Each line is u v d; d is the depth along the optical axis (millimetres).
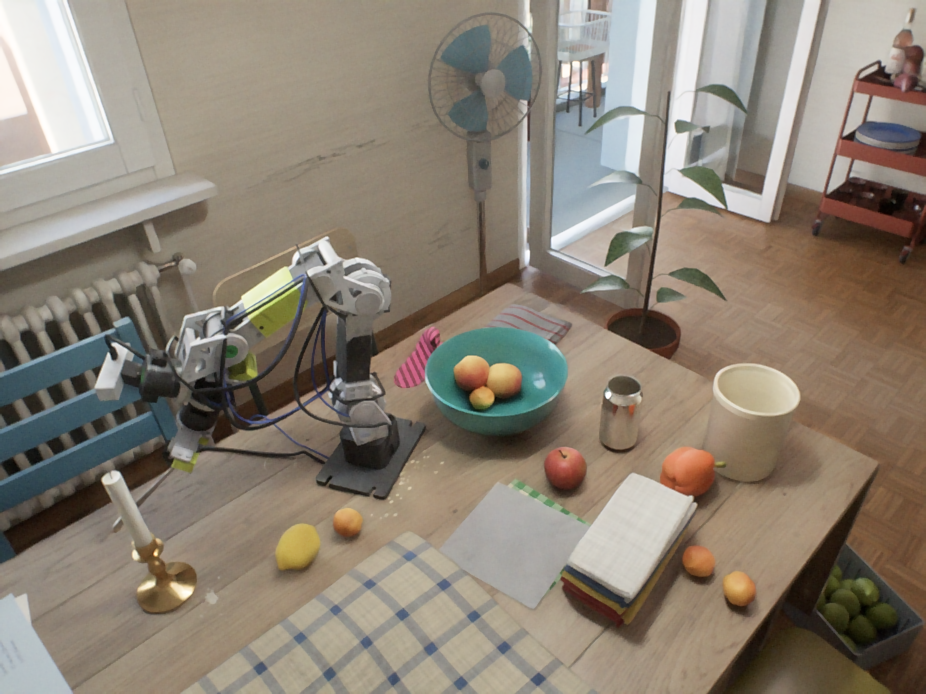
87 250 1787
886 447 2155
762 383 1102
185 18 1721
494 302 1555
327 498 1103
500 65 2080
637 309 2451
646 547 907
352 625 890
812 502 1054
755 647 1410
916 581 1764
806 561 969
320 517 1071
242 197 2037
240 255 2113
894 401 2328
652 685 835
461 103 2064
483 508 1070
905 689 1540
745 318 2766
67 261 1763
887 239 3253
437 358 1242
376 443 1105
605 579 870
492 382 1234
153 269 1833
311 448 1197
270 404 2427
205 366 915
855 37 3123
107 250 1823
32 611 952
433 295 2813
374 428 1096
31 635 919
